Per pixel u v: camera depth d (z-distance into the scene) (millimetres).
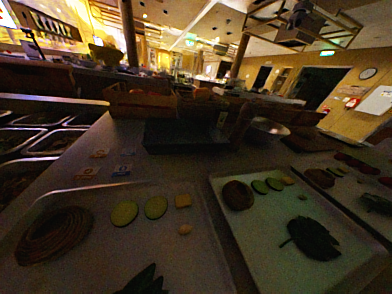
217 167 338
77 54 3614
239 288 149
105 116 497
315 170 356
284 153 476
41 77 943
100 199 209
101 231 172
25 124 468
